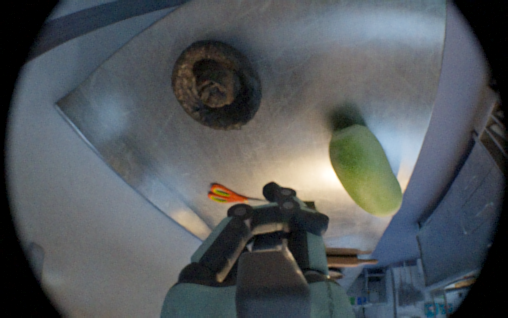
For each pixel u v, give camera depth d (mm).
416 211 1799
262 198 411
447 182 1368
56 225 226
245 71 167
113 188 349
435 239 1453
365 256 600
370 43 155
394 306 2698
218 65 185
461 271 919
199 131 296
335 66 182
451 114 931
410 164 253
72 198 263
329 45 167
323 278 91
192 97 214
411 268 3060
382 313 3327
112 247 323
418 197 1614
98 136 310
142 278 372
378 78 178
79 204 275
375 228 425
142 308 347
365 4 130
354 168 194
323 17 149
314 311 73
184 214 522
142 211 412
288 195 190
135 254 371
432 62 145
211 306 75
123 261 339
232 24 170
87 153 301
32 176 198
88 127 290
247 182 376
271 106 236
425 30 126
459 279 939
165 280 435
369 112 211
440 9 106
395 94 185
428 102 177
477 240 787
